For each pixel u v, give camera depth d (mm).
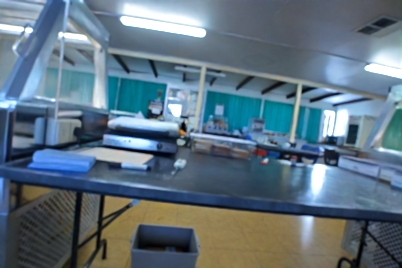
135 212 1918
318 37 2702
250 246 1610
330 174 1126
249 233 1820
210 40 3371
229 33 3012
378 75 3699
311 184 805
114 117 1577
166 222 1817
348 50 2922
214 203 526
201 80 4640
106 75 1223
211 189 571
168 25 2885
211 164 943
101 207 1078
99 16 2981
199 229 1776
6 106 565
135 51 4470
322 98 6040
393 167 1095
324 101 6649
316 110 6618
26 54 628
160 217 1894
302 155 2745
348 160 1405
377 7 1903
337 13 2116
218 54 3987
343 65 3521
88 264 962
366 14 2041
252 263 1397
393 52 2730
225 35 3102
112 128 1009
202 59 4442
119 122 1006
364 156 1434
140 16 2847
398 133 4671
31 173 486
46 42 658
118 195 543
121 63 5323
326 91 5575
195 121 4683
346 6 1977
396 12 1920
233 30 2898
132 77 6089
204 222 1920
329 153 3826
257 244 1652
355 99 5814
